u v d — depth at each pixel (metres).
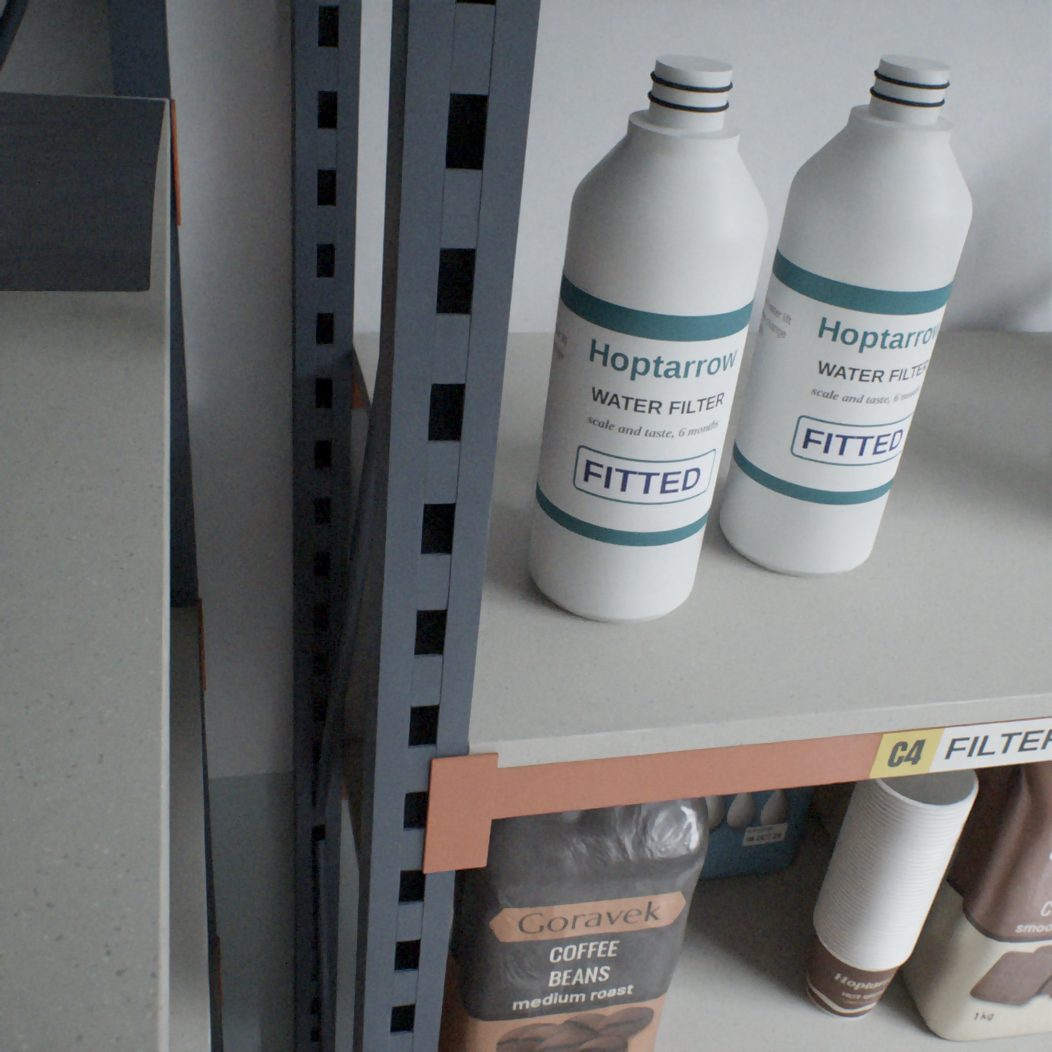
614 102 0.868
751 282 0.544
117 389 0.419
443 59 0.374
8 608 0.313
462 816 0.554
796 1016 0.911
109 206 0.567
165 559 0.338
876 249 0.574
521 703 0.563
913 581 0.687
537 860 0.686
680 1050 0.876
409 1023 0.681
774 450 0.645
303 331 0.855
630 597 0.610
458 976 0.789
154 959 0.229
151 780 0.268
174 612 0.934
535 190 0.889
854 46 0.887
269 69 0.801
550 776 0.563
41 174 0.595
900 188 0.566
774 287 0.622
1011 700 0.607
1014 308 1.048
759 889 1.012
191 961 0.674
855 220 0.571
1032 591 0.691
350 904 1.260
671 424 0.559
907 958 0.936
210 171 0.827
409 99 0.378
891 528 0.734
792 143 0.917
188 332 0.885
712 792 0.596
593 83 0.857
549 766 0.559
